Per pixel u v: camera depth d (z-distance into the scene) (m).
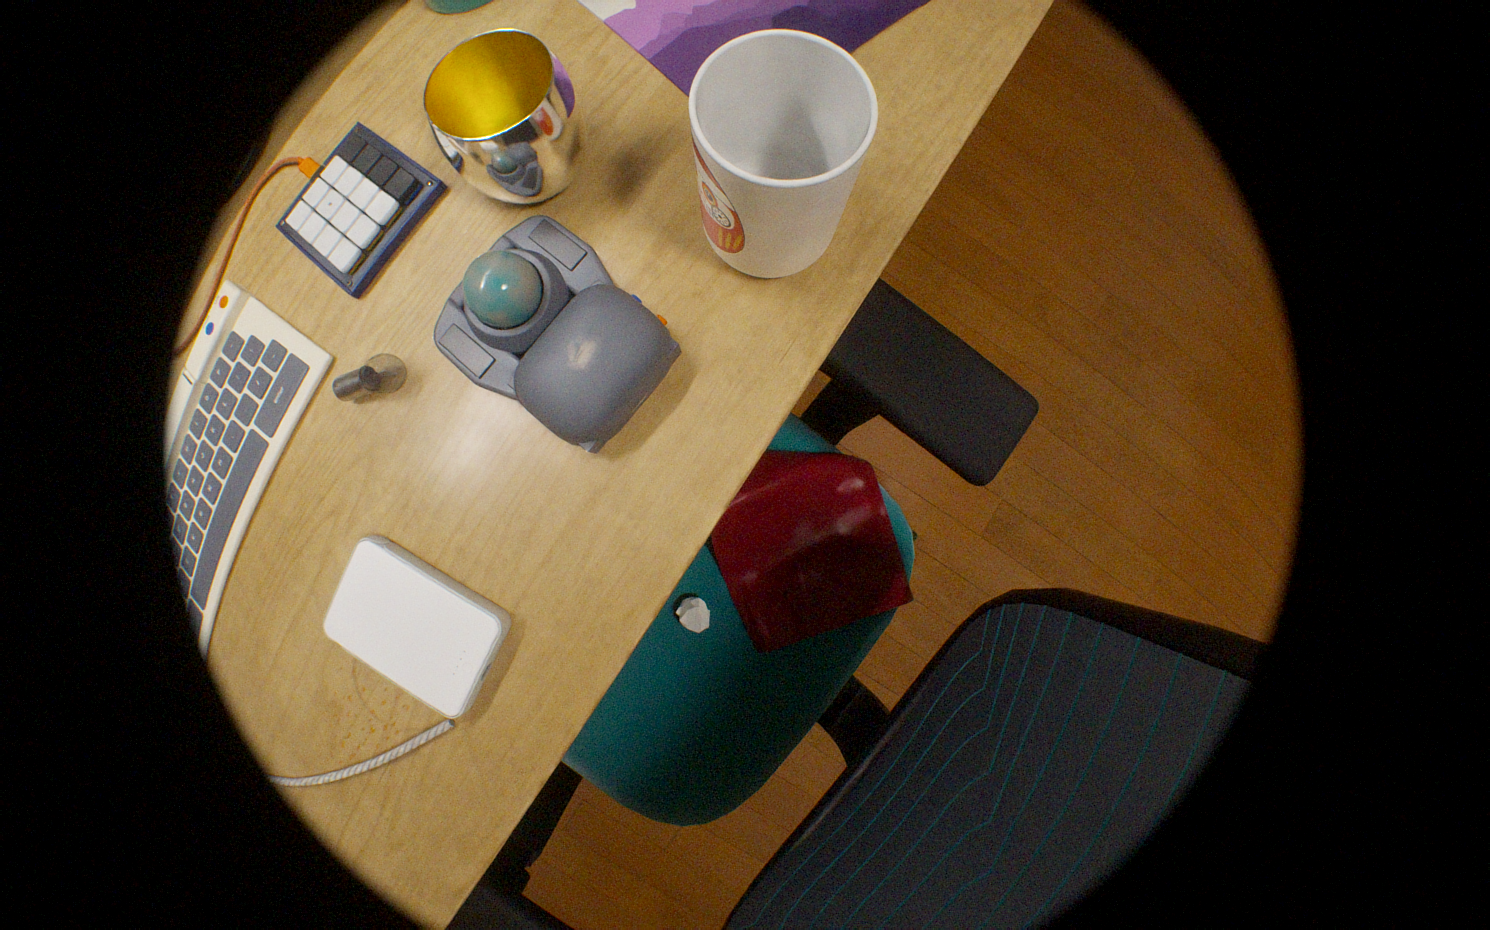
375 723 0.261
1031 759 0.274
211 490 0.263
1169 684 0.210
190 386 0.259
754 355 0.276
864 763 0.424
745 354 0.276
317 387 0.274
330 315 0.277
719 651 0.518
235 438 0.265
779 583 0.510
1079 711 0.259
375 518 0.269
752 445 0.273
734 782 0.512
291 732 0.260
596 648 0.265
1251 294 1.022
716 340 0.276
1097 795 0.220
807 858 0.391
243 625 0.264
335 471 0.271
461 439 0.273
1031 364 1.007
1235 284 1.023
